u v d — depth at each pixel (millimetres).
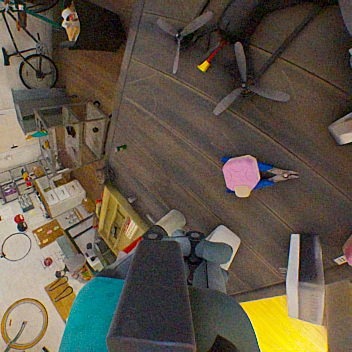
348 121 132
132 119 437
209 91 270
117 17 1233
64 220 3327
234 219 328
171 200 446
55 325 2057
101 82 1791
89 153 2680
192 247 97
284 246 265
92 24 1045
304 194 218
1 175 3272
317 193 204
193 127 321
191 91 294
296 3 141
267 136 232
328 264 215
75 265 2115
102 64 1663
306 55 159
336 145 170
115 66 1540
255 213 290
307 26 145
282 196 244
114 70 1572
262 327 1379
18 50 2054
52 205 3009
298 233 241
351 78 136
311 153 195
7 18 1676
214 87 261
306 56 159
